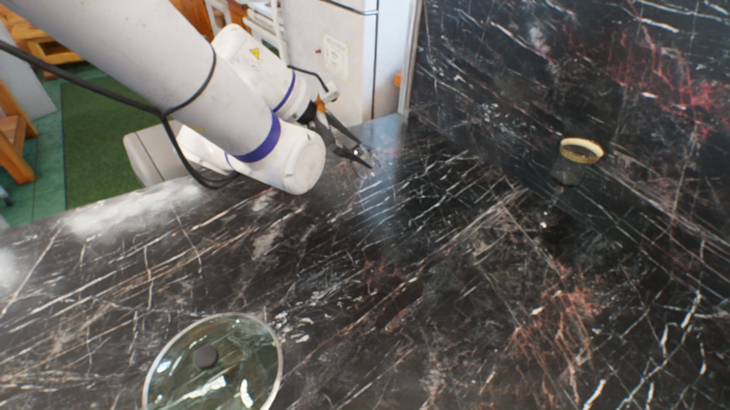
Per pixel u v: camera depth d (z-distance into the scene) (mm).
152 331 621
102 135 2723
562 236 816
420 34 1095
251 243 785
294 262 745
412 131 1189
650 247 741
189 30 309
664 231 708
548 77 798
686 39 579
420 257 761
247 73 541
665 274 734
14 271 717
